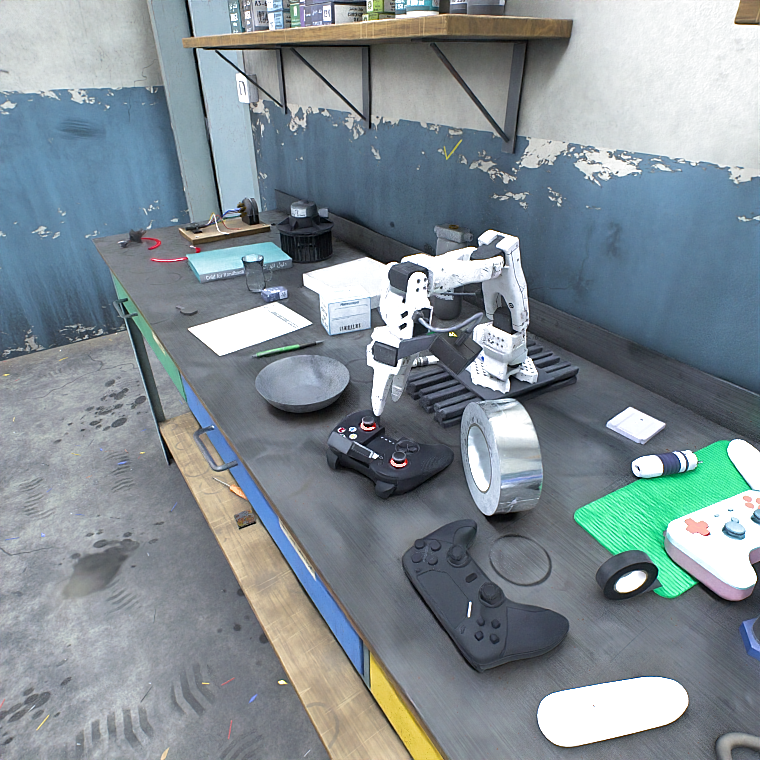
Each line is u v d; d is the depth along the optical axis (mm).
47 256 2654
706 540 540
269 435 757
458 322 1075
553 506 635
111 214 2734
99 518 1805
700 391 782
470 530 559
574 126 837
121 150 2632
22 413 2340
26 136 2395
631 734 422
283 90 1584
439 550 526
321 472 689
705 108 677
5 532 1754
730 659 474
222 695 1302
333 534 600
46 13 2250
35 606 1516
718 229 708
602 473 685
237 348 982
